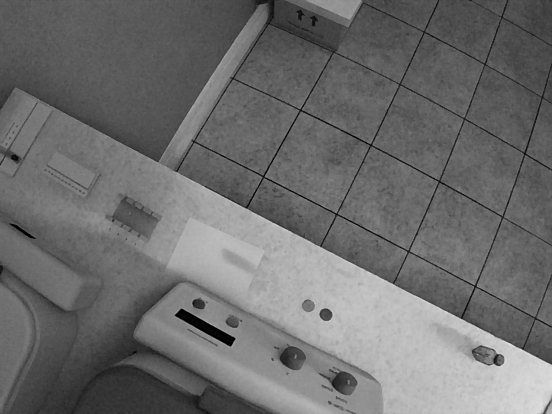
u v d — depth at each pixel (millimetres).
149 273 564
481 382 534
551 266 1460
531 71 1610
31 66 631
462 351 543
